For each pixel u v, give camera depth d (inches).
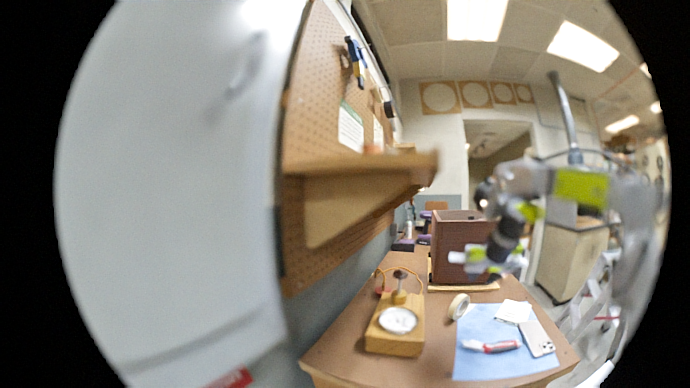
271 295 6.83
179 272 2.98
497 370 6.07
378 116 36.19
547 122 53.06
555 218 45.39
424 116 78.12
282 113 12.60
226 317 4.11
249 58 5.17
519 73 52.31
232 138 5.20
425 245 46.37
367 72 29.79
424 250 42.16
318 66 14.96
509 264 10.48
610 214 21.18
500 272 11.06
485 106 66.50
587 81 26.41
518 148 140.86
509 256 10.77
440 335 13.00
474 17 32.35
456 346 10.83
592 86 25.84
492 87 64.36
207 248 4.14
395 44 54.79
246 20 4.28
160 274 2.33
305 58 12.91
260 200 6.89
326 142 17.11
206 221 4.24
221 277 4.43
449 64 62.45
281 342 10.44
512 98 60.46
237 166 5.50
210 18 2.75
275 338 6.31
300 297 13.91
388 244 49.26
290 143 12.31
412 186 29.11
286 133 11.84
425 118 77.95
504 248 9.62
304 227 13.81
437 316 16.38
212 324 3.46
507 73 56.06
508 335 9.57
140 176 2.10
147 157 2.28
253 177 6.55
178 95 2.89
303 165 11.02
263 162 7.05
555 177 5.55
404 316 14.13
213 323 3.51
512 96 60.36
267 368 8.02
